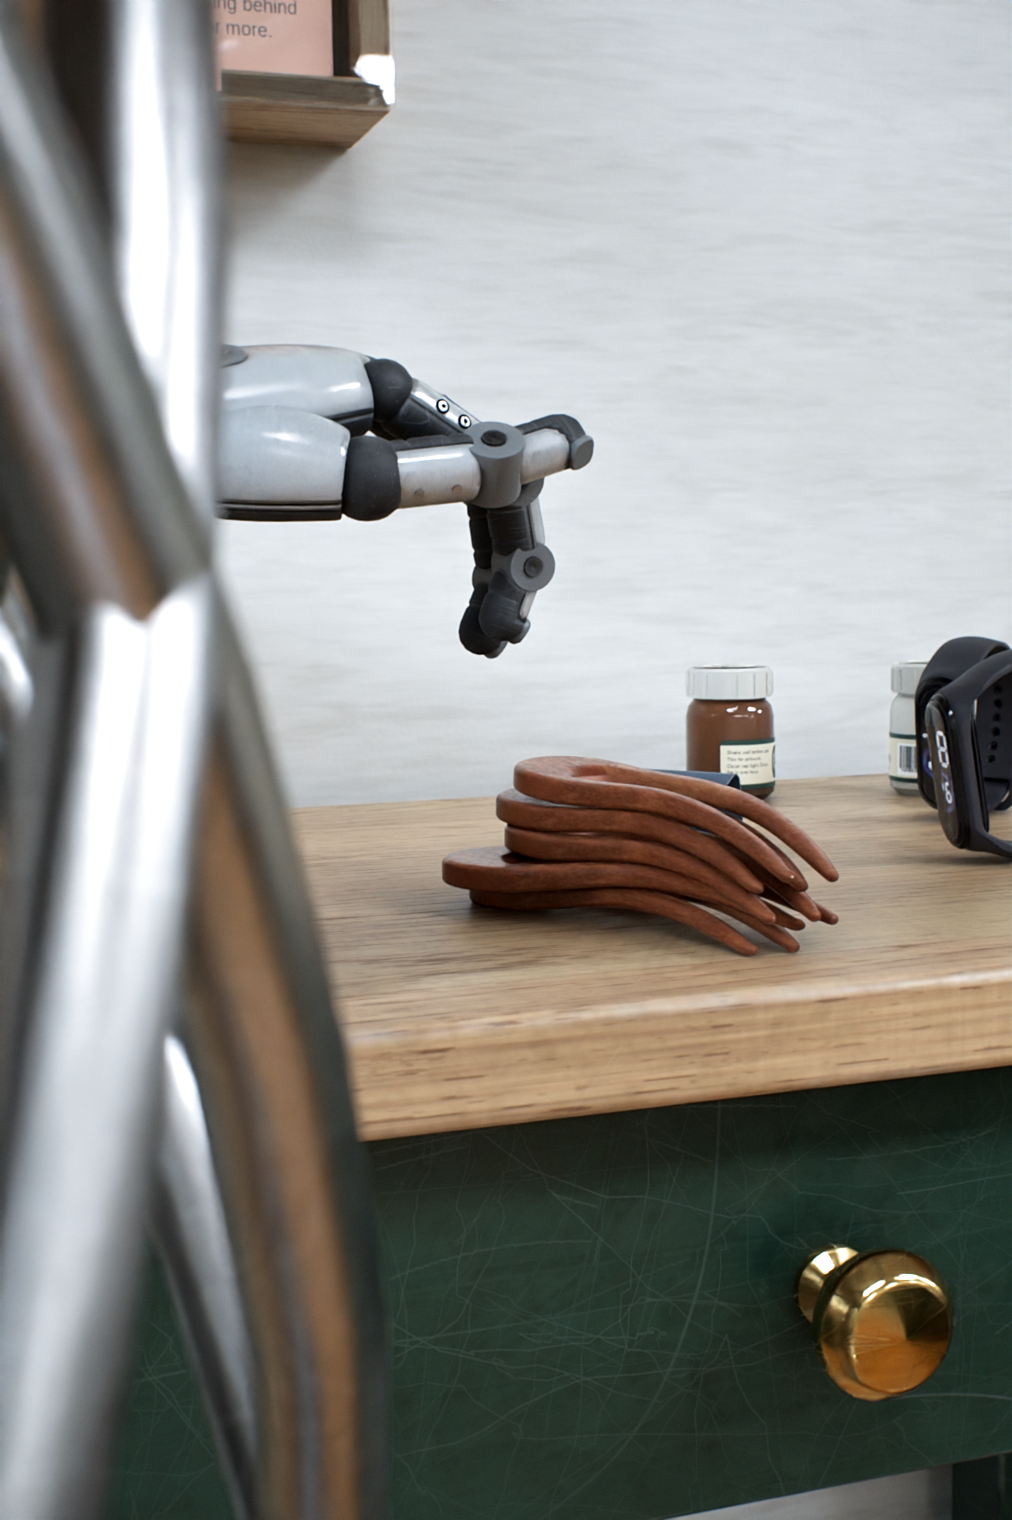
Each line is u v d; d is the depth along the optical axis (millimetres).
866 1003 399
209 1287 138
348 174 726
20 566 83
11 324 75
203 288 90
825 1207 426
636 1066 383
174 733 82
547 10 747
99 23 94
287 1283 109
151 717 82
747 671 703
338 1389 115
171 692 83
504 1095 374
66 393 77
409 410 417
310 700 738
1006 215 821
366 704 746
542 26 747
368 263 732
